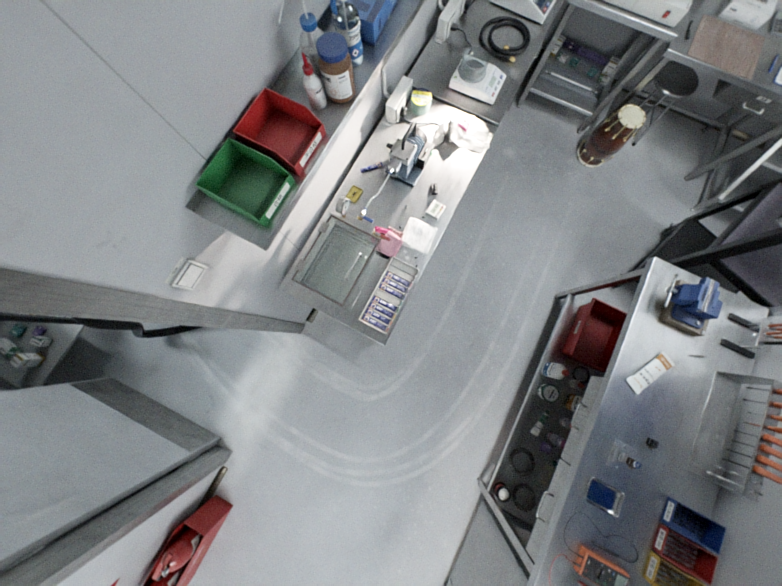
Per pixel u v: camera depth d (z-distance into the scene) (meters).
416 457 1.945
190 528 1.670
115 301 0.676
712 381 1.221
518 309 2.134
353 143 1.438
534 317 2.122
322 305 1.316
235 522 1.873
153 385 2.035
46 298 0.546
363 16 0.800
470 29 1.608
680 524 1.110
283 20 0.739
